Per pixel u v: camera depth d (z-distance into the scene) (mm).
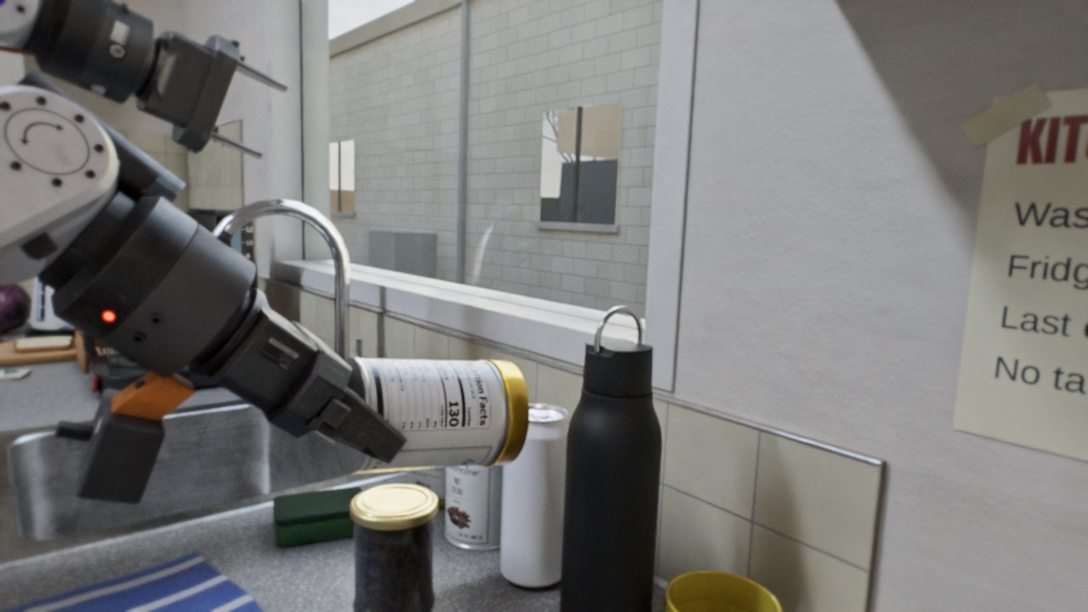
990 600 445
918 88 460
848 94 498
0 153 312
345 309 1061
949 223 450
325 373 417
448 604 612
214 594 612
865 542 499
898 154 473
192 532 727
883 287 486
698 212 609
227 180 1770
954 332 452
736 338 586
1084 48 390
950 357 455
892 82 473
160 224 376
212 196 1898
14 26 556
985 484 443
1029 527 425
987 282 434
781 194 545
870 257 492
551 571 637
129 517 1086
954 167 446
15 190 312
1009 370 427
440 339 963
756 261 566
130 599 599
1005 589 437
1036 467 420
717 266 597
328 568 665
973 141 435
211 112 700
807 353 535
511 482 630
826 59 509
